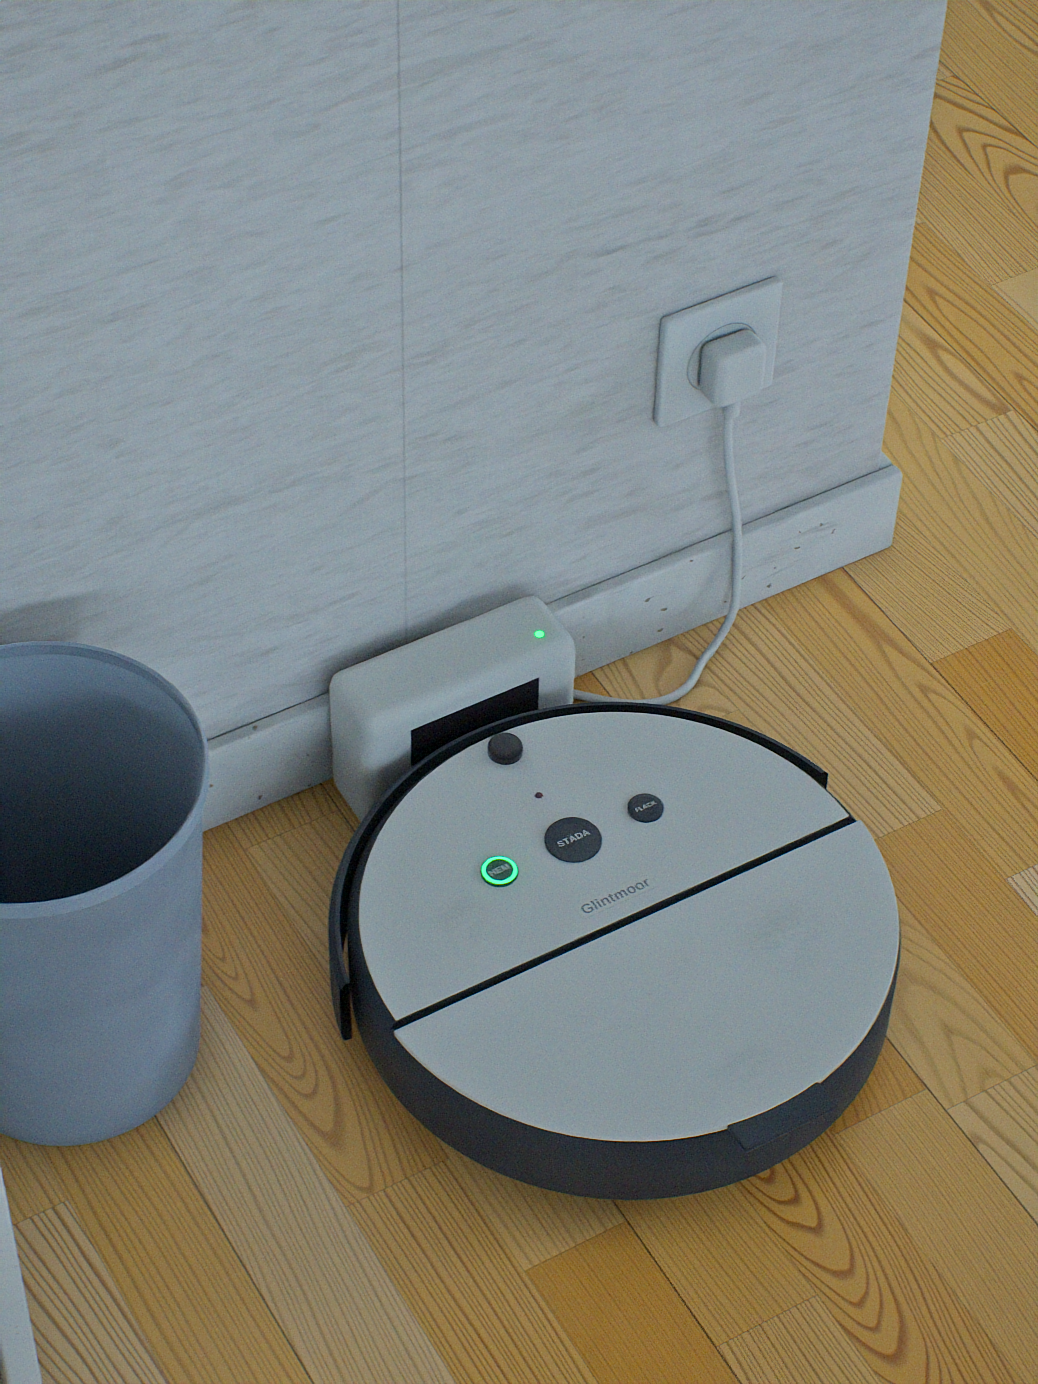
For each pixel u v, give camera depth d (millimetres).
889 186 1797
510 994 1667
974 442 2106
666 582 1925
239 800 1845
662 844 1744
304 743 1841
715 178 1711
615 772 1781
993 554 2030
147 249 1525
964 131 2354
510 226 1650
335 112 1529
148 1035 1634
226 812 1846
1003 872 1839
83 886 1747
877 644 1970
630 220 1698
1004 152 2336
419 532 1783
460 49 1545
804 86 1699
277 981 1771
